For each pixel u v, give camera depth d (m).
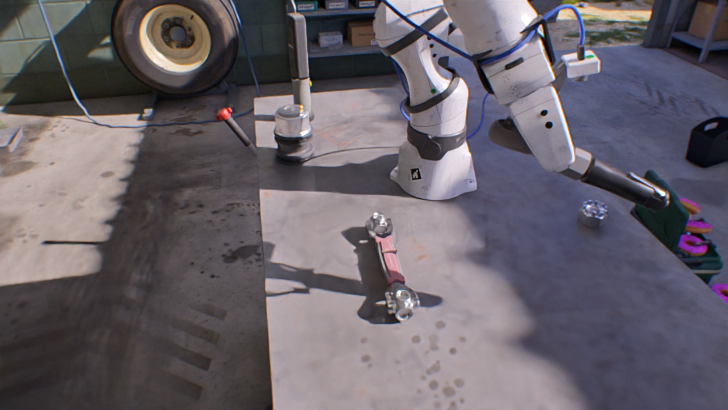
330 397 0.674
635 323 0.778
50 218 2.469
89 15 3.425
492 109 1.444
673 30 4.573
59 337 1.848
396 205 1.047
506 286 0.848
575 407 0.659
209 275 2.126
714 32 4.181
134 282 2.091
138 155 2.994
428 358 0.727
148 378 1.702
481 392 0.679
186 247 2.280
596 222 0.973
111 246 2.283
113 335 1.857
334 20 3.775
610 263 0.894
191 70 3.329
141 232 2.373
